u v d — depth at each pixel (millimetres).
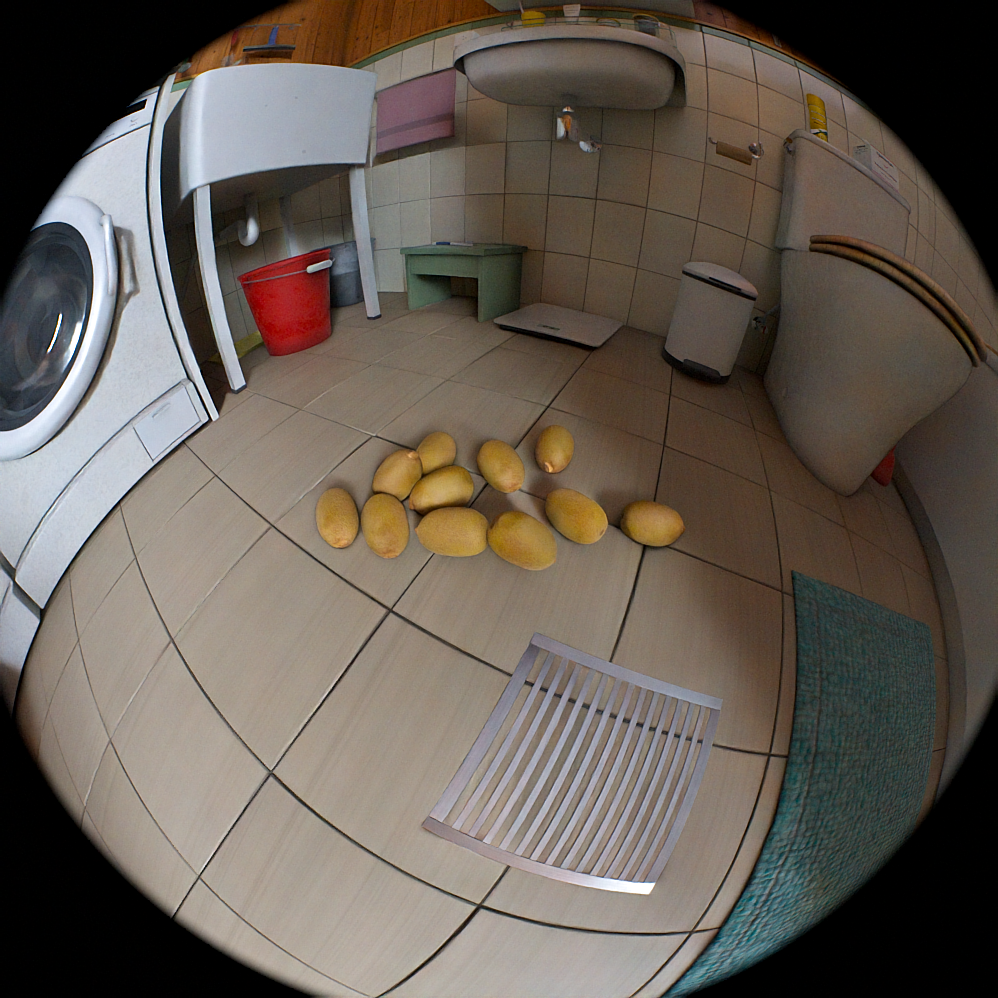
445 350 712
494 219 865
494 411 528
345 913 78
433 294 1017
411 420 506
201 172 217
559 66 233
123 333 263
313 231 963
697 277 546
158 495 374
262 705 207
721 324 573
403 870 127
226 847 89
